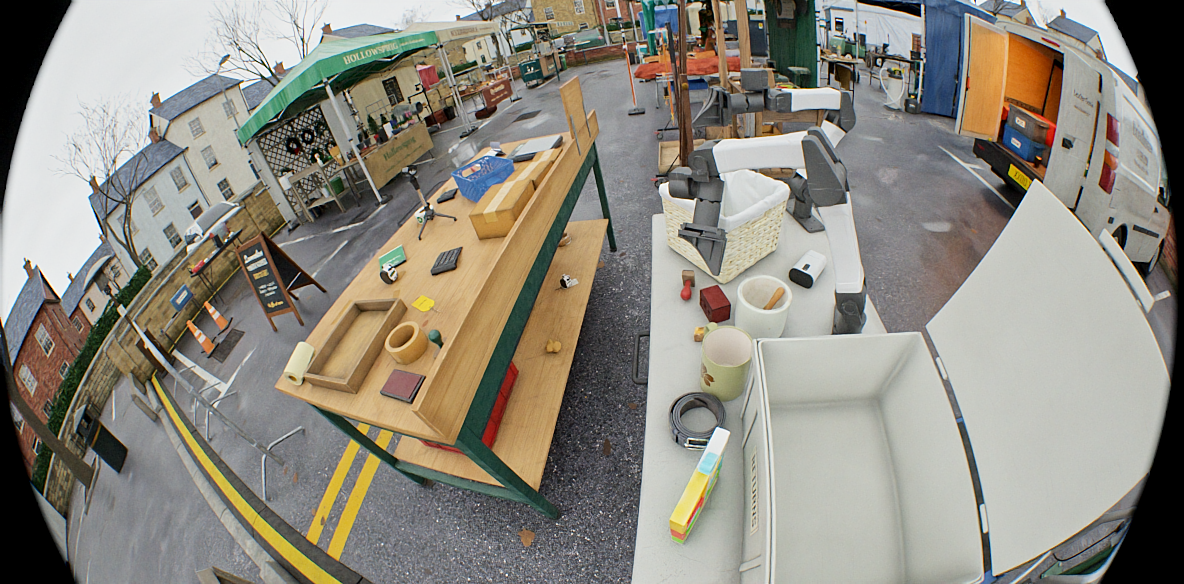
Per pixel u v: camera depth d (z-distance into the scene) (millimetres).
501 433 1222
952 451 278
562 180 1269
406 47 4585
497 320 802
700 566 429
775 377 542
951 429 292
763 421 401
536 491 1009
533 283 1087
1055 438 114
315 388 761
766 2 5237
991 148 1712
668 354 765
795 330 726
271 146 4577
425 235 1282
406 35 4699
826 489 454
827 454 499
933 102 3529
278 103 3472
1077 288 120
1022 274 218
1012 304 232
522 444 1173
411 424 632
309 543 1101
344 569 1012
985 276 288
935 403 342
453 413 618
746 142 580
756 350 484
